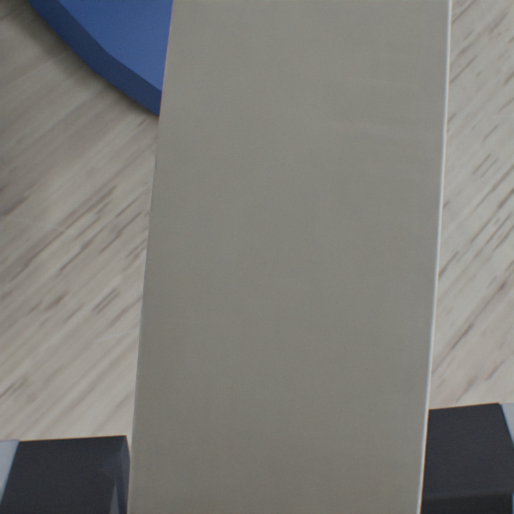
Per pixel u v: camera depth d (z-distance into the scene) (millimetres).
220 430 97
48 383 230
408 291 97
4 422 224
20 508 115
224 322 97
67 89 247
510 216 304
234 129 99
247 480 98
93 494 117
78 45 246
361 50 101
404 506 97
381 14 102
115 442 124
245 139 99
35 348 230
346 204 98
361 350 97
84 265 240
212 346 97
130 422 237
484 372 288
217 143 99
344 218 98
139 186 250
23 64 243
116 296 242
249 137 99
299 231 98
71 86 248
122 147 250
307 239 98
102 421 234
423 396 97
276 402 97
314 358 97
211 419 97
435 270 97
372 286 97
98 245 242
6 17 244
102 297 240
